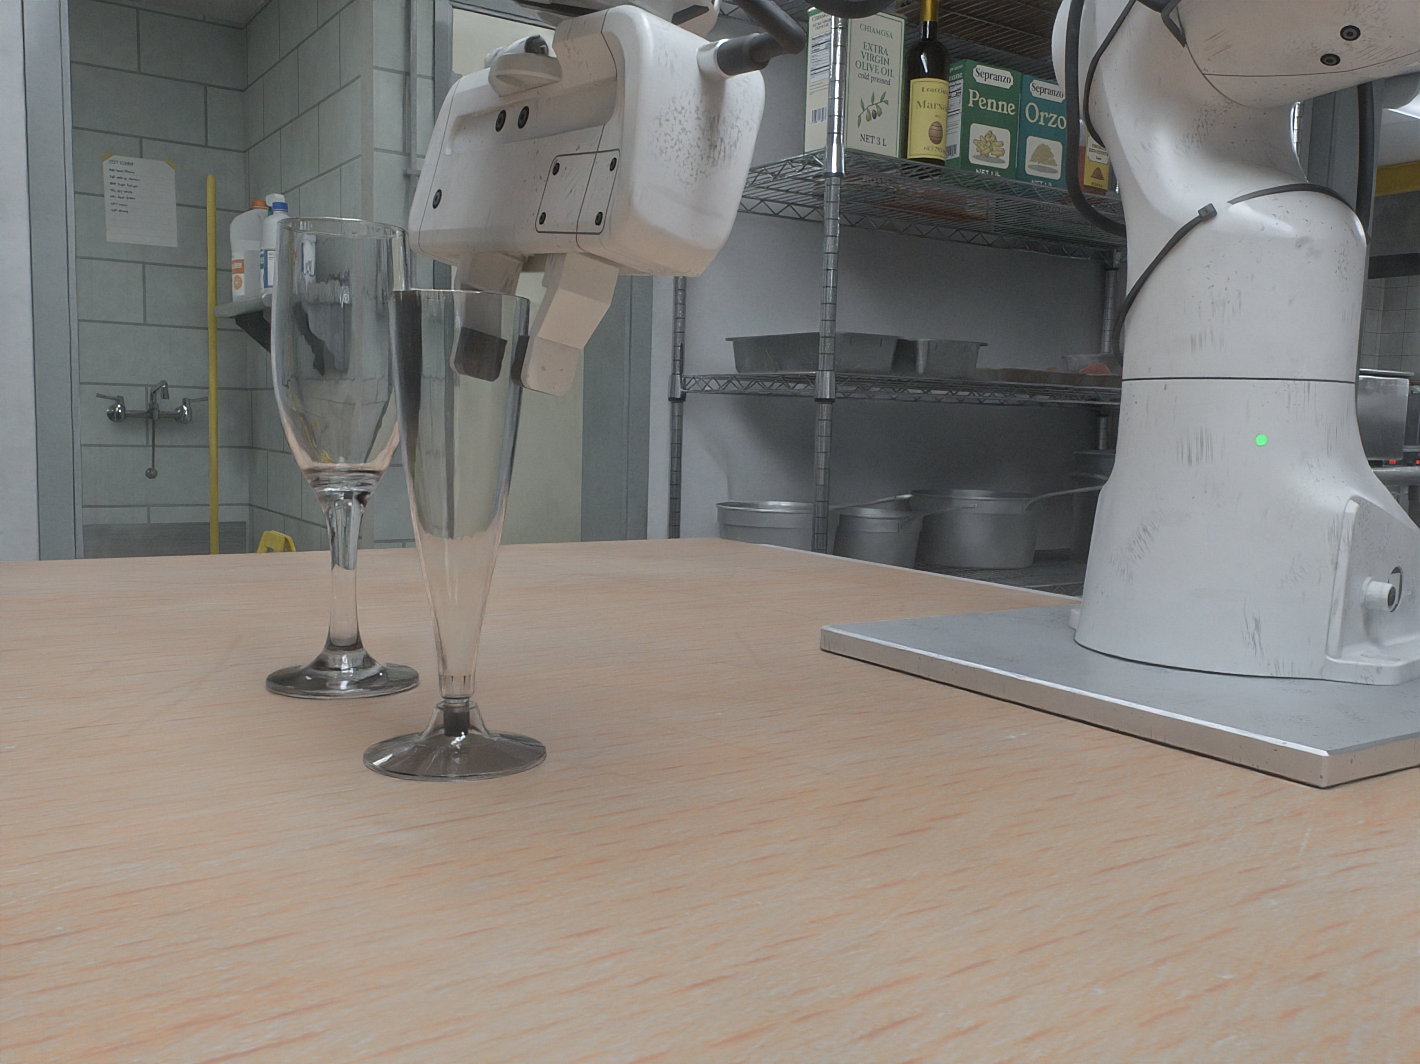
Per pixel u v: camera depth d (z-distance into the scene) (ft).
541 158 1.406
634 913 1.062
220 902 1.063
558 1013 0.882
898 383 7.535
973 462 9.058
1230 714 1.670
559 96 1.416
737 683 1.994
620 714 1.765
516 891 1.103
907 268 8.523
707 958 0.978
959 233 8.758
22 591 2.742
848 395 8.245
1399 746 1.575
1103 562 2.149
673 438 7.496
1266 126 2.123
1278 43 1.873
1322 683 1.897
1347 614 1.966
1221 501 1.963
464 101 1.637
